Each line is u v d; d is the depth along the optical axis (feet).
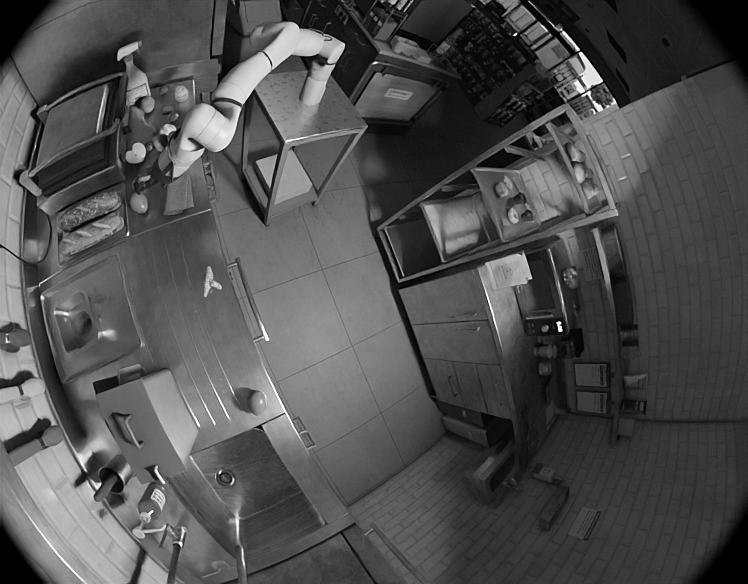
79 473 0.834
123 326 1.588
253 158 5.206
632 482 2.107
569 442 4.099
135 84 1.389
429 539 3.411
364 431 5.646
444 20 3.217
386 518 4.345
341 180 6.299
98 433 1.238
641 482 1.953
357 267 6.178
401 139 7.655
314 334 5.444
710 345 1.685
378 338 6.186
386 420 5.969
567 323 3.649
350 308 5.942
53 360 1.075
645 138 1.990
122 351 1.549
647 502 1.527
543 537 2.350
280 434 2.186
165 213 1.879
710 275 1.611
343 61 4.670
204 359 1.966
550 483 3.391
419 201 4.629
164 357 1.774
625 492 2.055
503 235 3.567
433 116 8.883
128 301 1.607
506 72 9.054
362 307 6.095
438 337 5.432
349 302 5.951
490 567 2.283
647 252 2.703
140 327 1.687
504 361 4.014
